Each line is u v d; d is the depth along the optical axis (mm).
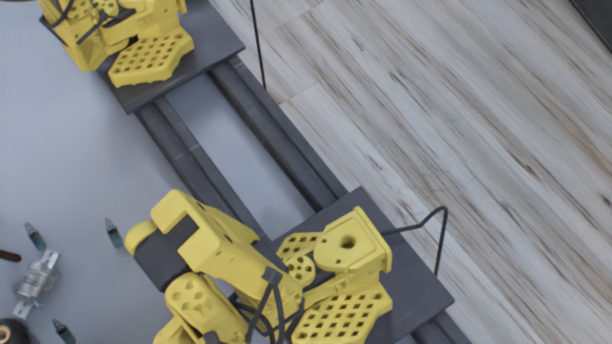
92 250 860
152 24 892
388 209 1823
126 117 933
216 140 914
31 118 939
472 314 1705
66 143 921
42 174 905
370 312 758
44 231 873
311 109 1951
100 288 840
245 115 901
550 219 1794
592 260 1746
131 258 854
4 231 875
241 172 894
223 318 620
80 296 838
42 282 819
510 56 1993
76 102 946
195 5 954
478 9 2062
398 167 1870
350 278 732
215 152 907
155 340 697
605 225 1781
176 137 887
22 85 960
